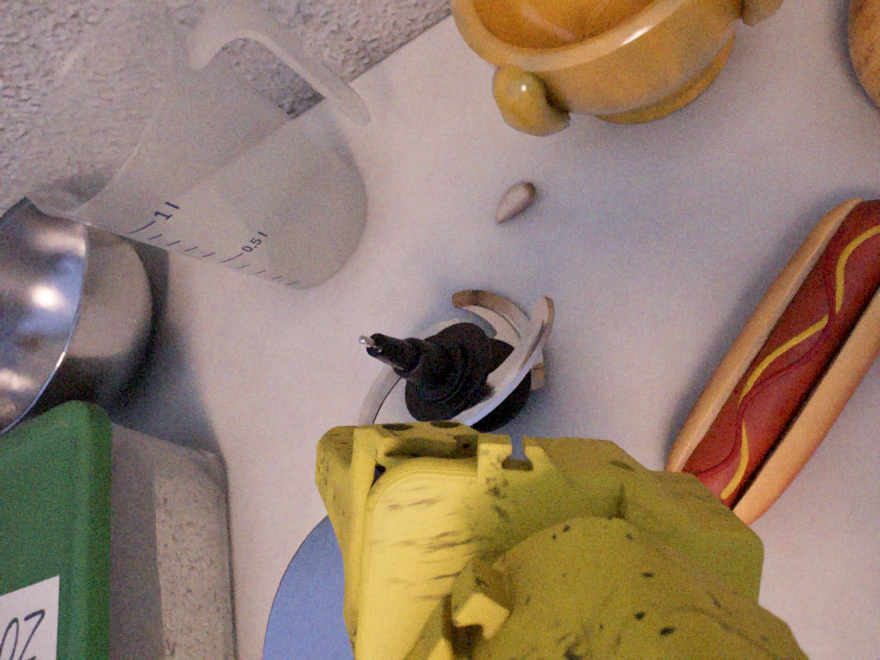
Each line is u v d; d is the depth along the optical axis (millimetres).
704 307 326
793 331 274
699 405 289
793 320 276
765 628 70
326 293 463
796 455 266
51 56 465
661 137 361
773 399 272
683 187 347
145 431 528
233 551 446
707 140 347
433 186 437
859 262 268
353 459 142
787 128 327
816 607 272
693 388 319
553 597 79
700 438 287
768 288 313
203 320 525
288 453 443
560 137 395
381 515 111
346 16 480
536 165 399
